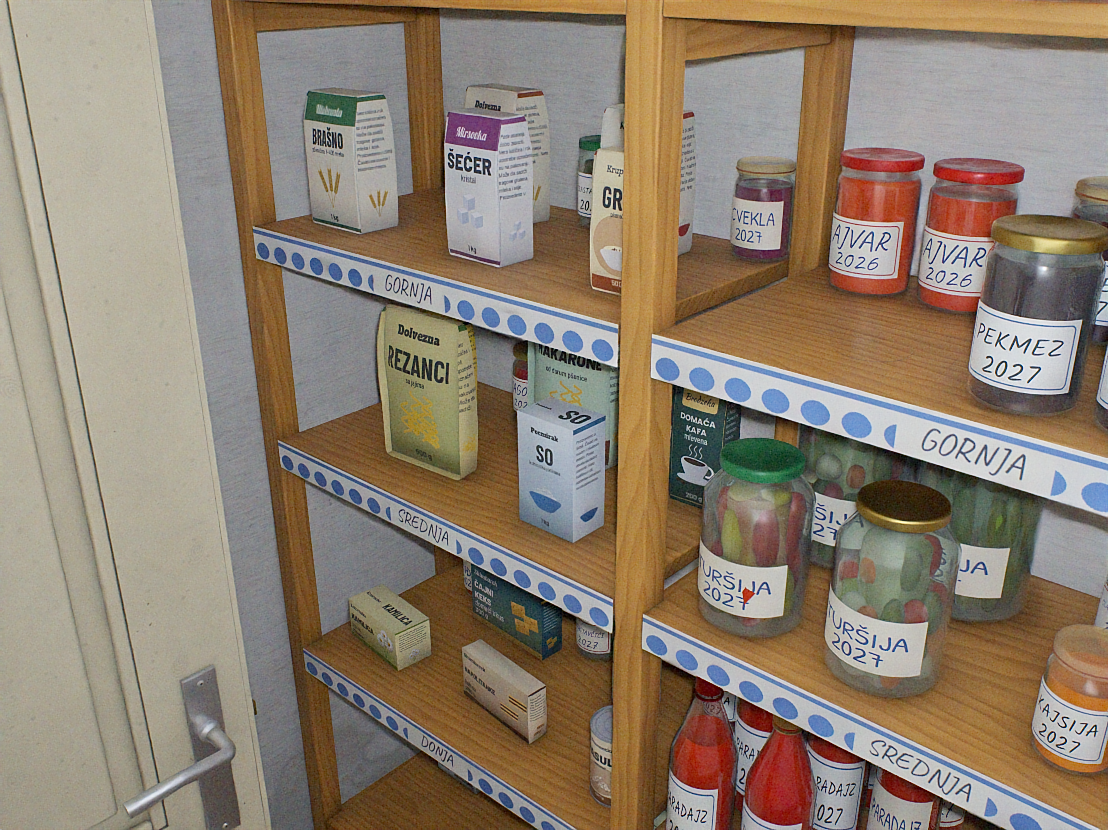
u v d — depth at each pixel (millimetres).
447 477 1458
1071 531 1199
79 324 942
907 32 1155
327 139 1381
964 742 963
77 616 1031
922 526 958
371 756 2082
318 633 1739
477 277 1210
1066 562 1213
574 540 1295
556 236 1383
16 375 918
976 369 859
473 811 1889
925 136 1176
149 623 1078
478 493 1415
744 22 1024
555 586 1242
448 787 1944
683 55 953
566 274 1220
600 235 1134
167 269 988
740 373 972
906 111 1182
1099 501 786
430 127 1635
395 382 1464
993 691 1029
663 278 1020
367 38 1637
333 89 1405
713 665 1107
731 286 1195
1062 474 799
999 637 1111
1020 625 1130
